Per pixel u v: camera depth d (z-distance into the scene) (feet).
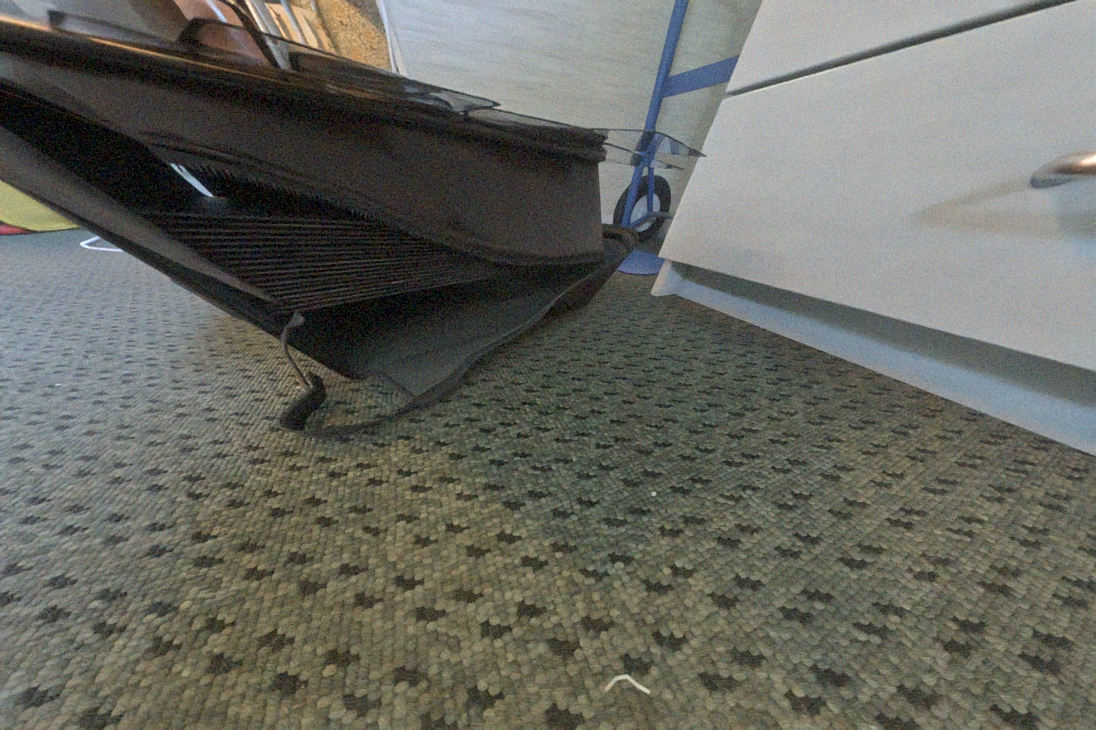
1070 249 0.373
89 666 0.268
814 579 0.335
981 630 0.297
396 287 0.603
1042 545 0.370
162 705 0.249
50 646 0.280
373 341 0.815
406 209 0.471
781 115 0.579
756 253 0.734
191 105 0.285
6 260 1.689
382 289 0.590
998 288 0.433
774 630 0.296
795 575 0.338
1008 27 0.352
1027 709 0.252
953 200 0.438
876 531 0.384
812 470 0.467
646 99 1.746
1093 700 0.257
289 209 0.585
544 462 0.475
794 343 0.863
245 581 0.327
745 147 0.659
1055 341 0.409
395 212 0.463
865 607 0.313
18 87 0.226
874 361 0.724
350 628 0.293
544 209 0.620
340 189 0.400
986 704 0.254
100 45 0.232
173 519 0.387
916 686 0.263
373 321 0.938
